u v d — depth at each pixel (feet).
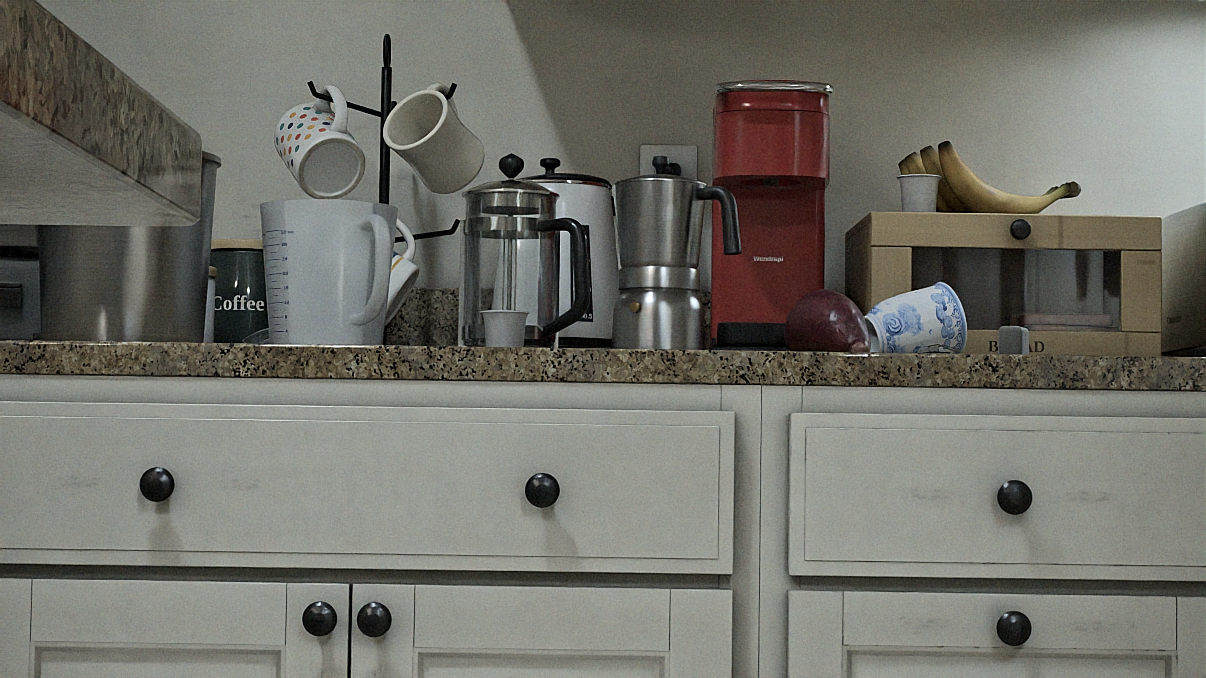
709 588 7.027
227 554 6.975
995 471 6.973
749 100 8.122
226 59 9.255
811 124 8.118
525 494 6.899
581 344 8.415
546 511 6.973
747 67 9.242
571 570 6.966
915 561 6.959
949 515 6.966
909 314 7.854
